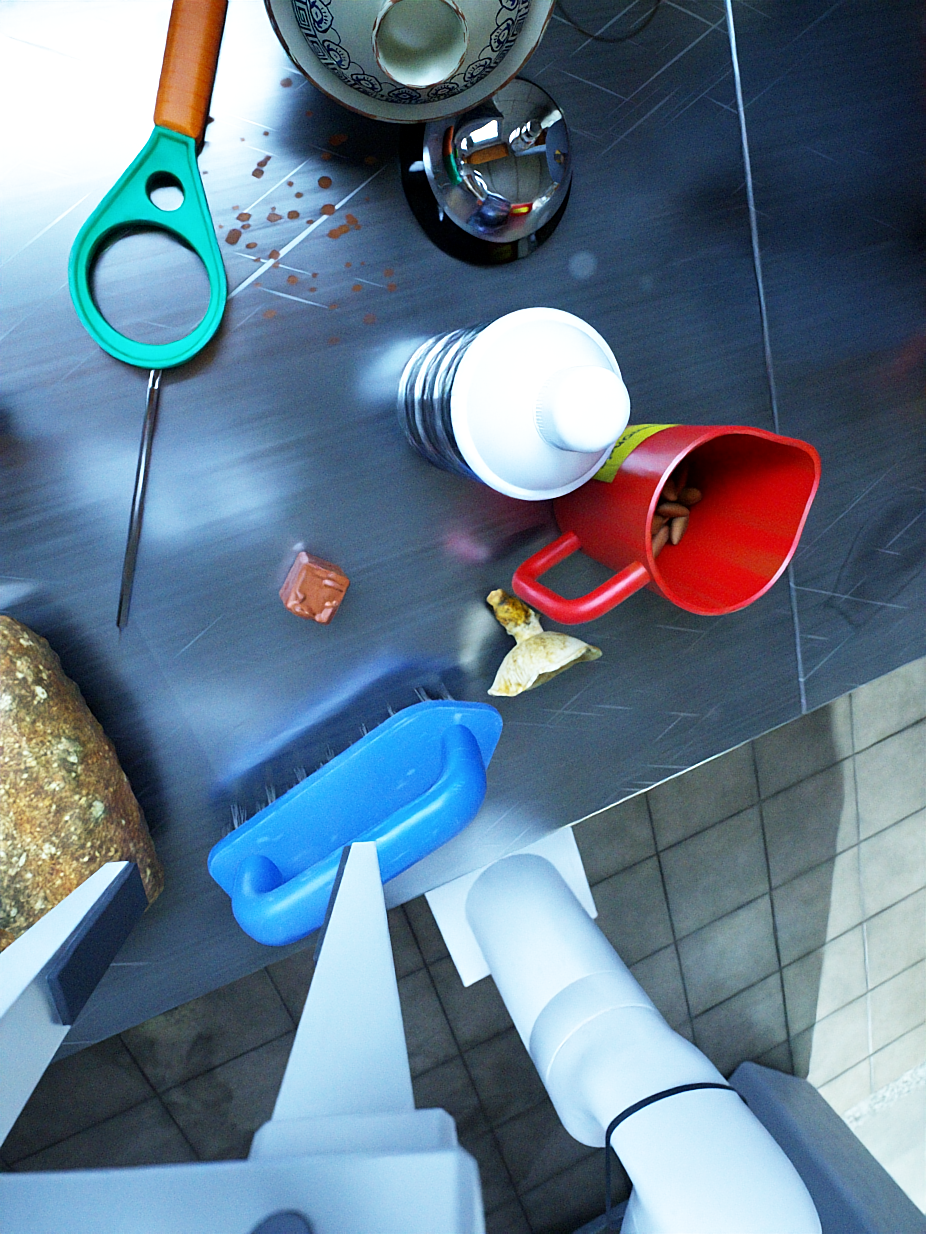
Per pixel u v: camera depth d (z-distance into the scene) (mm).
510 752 420
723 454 350
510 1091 1769
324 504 346
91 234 277
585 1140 441
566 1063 442
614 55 329
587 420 227
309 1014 103
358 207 314
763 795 1756
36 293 285
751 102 356
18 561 310
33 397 295
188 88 271
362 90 260
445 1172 60
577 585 403
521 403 242
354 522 353
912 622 498
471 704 366
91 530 316
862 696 1771
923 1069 2390
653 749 454
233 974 403
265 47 286
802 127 369
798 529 315
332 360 328
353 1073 93
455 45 231
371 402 339
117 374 302
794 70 359
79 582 320
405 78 237
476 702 371
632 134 342
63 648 326
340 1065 94
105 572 323
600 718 434
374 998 105
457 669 394
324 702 374
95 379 300
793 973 2000
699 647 443
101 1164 1448
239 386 319
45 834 274
